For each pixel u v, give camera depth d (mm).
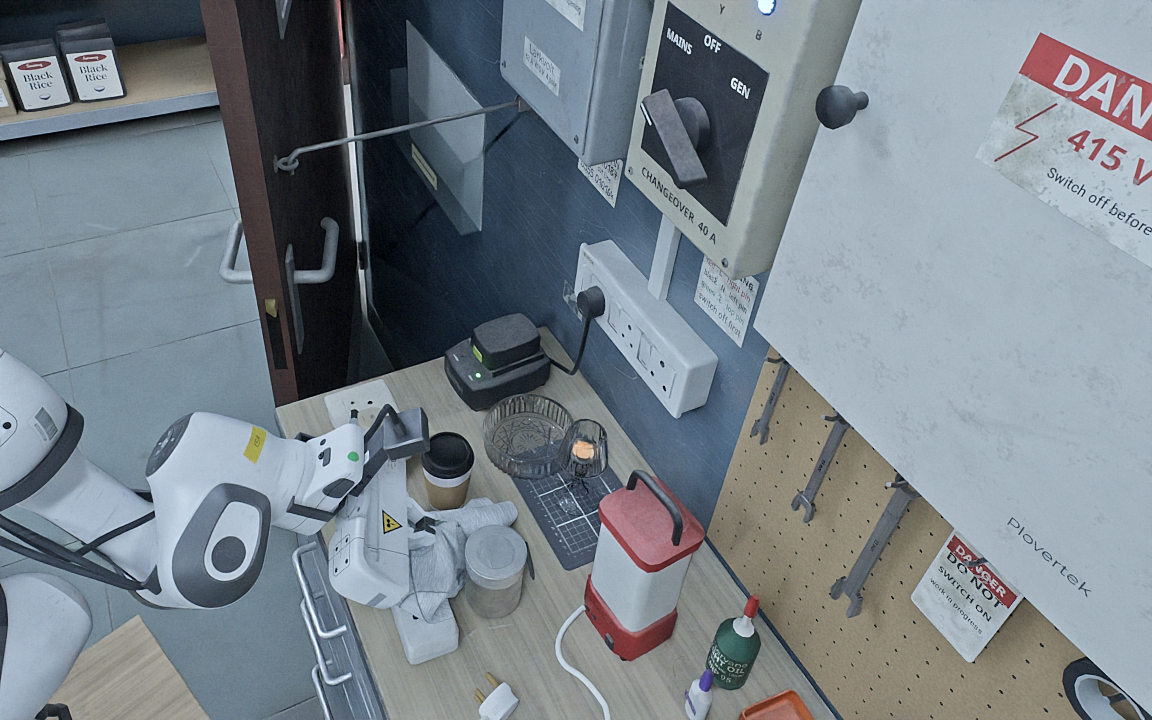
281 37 1237
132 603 1990
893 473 802
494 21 1338
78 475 899
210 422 893
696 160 741
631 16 831
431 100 1664
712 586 1115
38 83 3160
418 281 2068
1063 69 479
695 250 1012
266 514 886
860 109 597
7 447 773
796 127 682
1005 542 590
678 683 1026
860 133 606
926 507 778
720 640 986
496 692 975
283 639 1938
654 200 849
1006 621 737
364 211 2362
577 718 992
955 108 538
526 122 1325
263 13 1118
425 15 1589
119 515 924
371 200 2266
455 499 1140
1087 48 467
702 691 965
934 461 624
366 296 2600
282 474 915
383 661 1030
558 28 905
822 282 675
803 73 649
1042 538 565
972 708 799
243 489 882
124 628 1244
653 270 1081
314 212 1569
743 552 1059
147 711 1166
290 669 1892
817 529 920
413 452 909
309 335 1490
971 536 614
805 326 704
